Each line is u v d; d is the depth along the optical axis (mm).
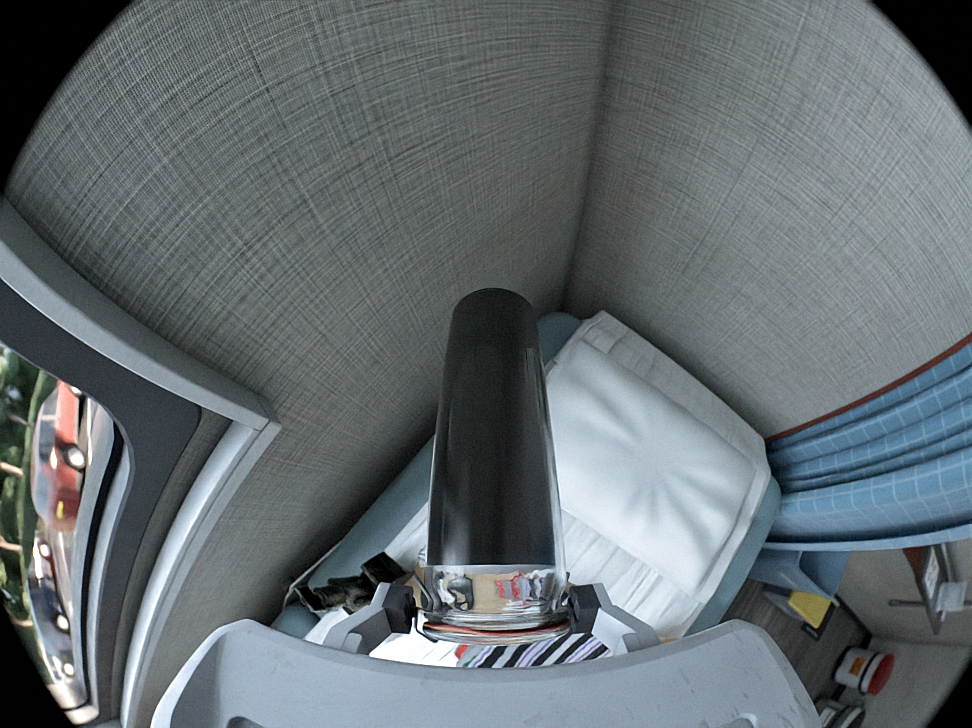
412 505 458
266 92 81
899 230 110
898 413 230
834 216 192
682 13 117
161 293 105
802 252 273
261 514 313
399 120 167
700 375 654
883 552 412
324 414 330
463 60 152
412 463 487
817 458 464
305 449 333
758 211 289
